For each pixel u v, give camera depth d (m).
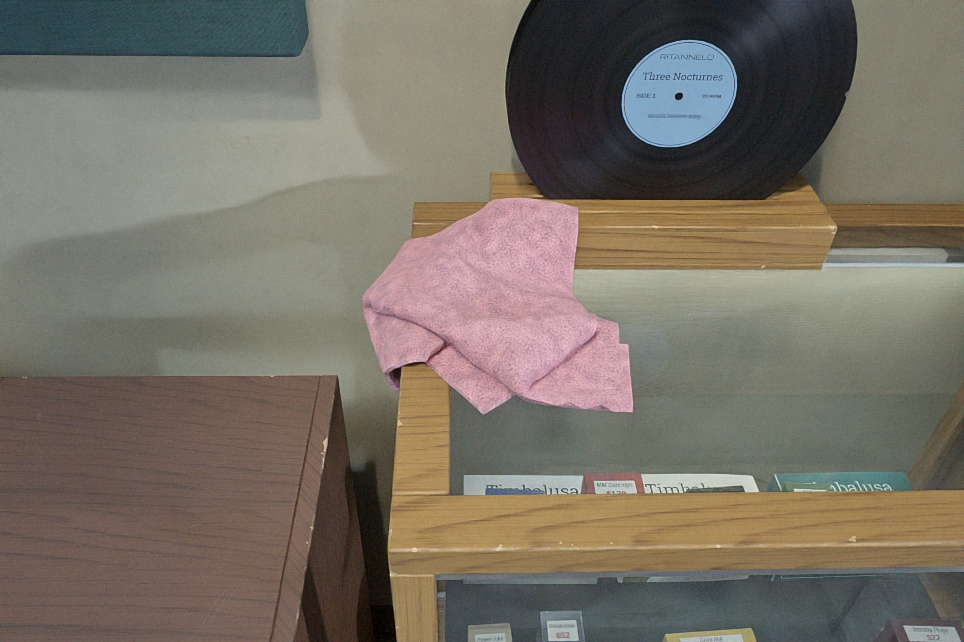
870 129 0.792
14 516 0.661
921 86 0.763
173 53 0.666
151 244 0.858
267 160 0.795
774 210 0.726
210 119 0.764
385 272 0.727
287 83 0.742
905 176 0.829
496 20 0.709
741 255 0.725
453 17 0.706
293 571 0.627
